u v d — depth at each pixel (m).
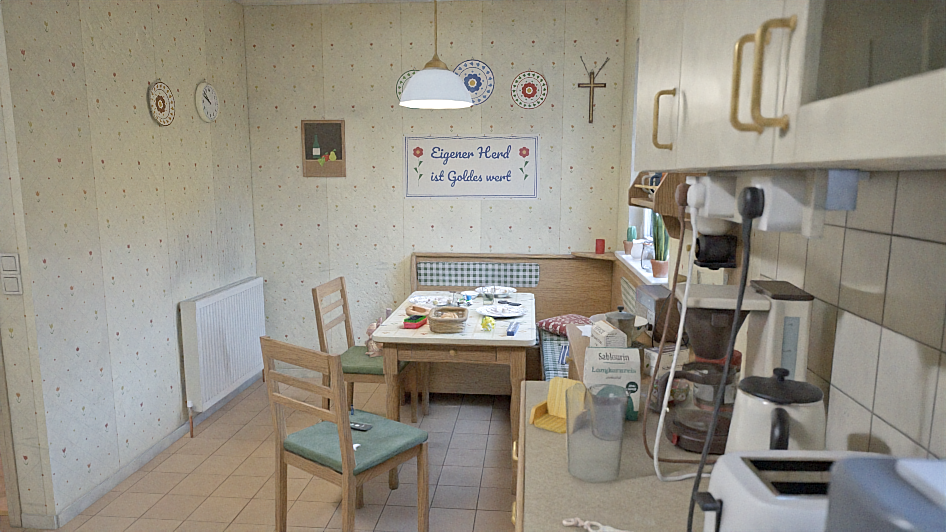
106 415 2.871
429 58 4.098
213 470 3.092
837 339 1.177
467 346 2.767
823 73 0.643
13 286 2.418
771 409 0.927
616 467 1.175
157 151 3.228
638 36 3.477
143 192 3.117
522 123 4.109
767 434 0.930
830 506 0.385
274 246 4.389
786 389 0.944
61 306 2.582
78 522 2.625
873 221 1.061
